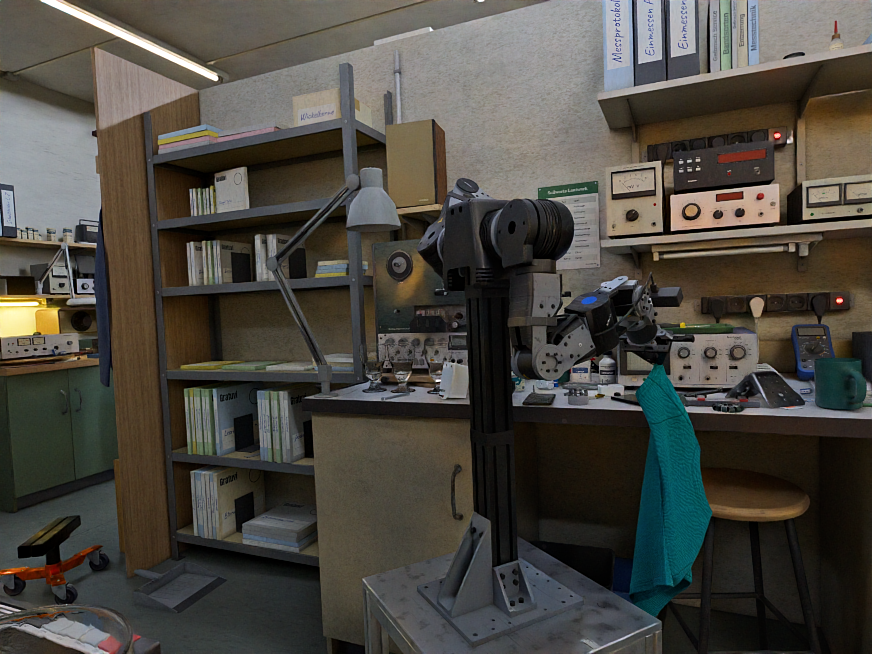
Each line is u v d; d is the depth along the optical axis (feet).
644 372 4.794
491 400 3.439
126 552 7.316
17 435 10.039
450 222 3.441
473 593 3.369
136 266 7.488
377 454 5.038
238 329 8.465
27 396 10.204
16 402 10.034
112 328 7.170
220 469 7.668
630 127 6.095
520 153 6.593
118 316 7.235
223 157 7.645
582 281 6.395
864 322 5.365
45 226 12.805
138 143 7.551
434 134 6.344
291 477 8.229
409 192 6.413
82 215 13.603
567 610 3.384
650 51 5.039
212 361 8.227
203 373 7.408
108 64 7.174
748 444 5.821
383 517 5.052
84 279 12.640
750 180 4.786
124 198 7.345
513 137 6.615
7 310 12.050
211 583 7.059
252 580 7.137
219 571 7.422
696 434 6.013
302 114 6.664
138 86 7.568
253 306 8.324
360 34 10.965
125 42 10.903
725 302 5.703
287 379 6.862
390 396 4.977
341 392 5.487
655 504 3.579
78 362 10.999
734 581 5.950
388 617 3.480
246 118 8.169
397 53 7.083
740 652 4.278
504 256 3.014
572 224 2.940
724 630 5.676
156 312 7.674
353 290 6.400
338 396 5.246
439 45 6.916
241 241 8.342
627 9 5.094
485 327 3.369
